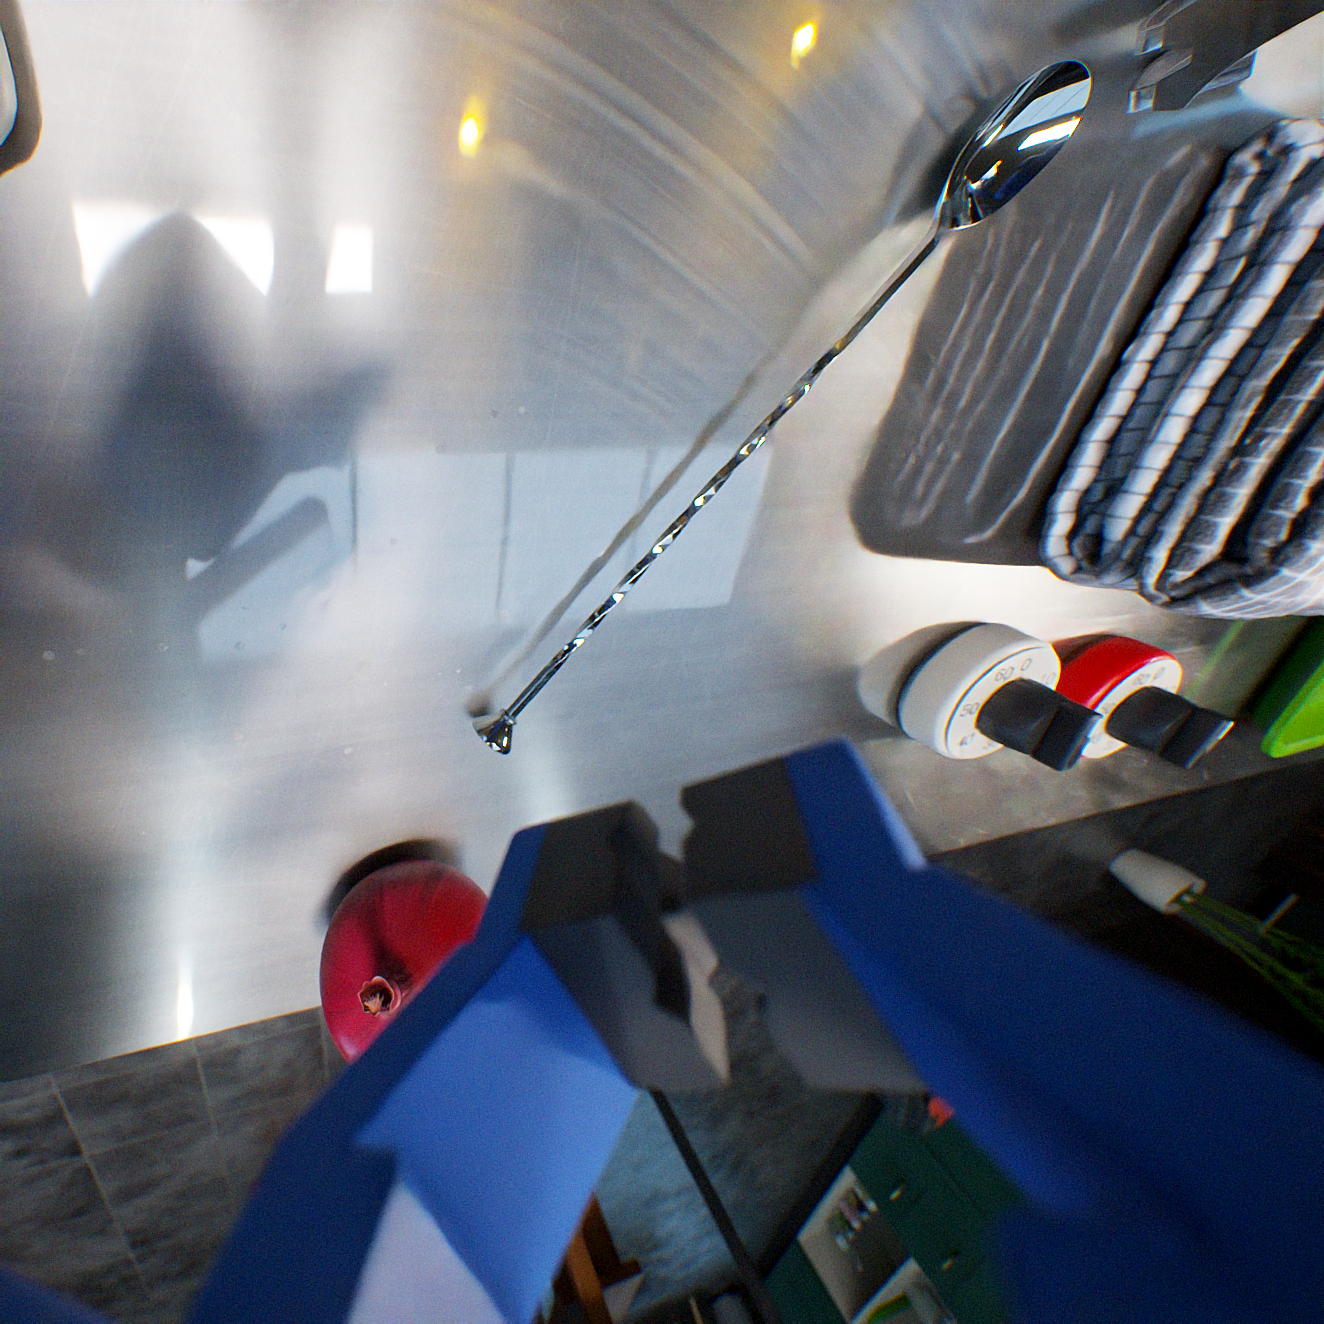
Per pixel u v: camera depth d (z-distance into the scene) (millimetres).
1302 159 189
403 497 180
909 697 281
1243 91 194
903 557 247
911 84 166
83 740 187
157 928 229
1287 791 2714
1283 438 195
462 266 156
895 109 168
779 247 176
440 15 133
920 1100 1686
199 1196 1801
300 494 171
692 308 178
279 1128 1754
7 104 114
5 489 151
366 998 180
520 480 187
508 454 182
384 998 189
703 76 152
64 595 166
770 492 215
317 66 132
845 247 182
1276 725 372
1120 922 2610
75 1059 248
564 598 211
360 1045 199
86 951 224
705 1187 1480
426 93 139
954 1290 2597
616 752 253
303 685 199
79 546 162
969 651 266
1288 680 373
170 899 224
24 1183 1554
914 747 311
